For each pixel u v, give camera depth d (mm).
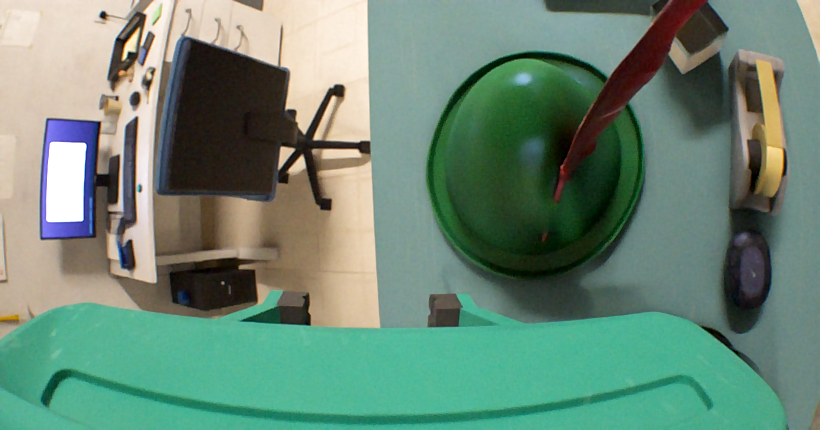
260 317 120
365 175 1628
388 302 503
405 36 482
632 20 341
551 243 379
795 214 257
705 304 316
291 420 64
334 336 92
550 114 278
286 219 1870
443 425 66
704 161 315
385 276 504
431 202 456
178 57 834
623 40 349
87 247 1468
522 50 408
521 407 68
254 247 1981
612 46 356
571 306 391
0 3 725
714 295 311
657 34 180
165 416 57
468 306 138
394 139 493
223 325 91
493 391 73
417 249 481
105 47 1482
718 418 53
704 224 317
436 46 461
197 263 2084
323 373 77
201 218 2123
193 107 890
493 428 65
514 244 387
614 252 368
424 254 476
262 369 75
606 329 98
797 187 254
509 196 327
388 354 86
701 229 319
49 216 1164
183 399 61
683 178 328
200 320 93
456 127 350
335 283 1723
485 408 68
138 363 67
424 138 472
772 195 242
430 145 456
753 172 253
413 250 483
